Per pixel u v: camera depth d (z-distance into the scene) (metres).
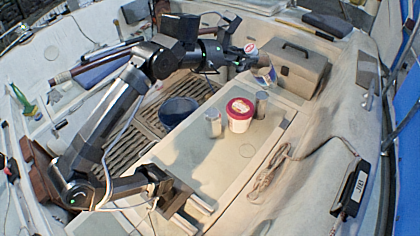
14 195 0.540
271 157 0.752
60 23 1.158
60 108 1.036
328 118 0.560
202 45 0.415
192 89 1.633
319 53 1.007
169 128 1.081
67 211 0.771
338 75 0.723
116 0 1.387
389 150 0.565
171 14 0.343
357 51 0.646
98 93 1.167
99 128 0.304
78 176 0.301
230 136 0.849
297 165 0.600
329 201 0.312
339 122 0.446
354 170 0.307
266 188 0.690
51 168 0.297
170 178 0.544
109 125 0.316
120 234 0.596
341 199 0.277
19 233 0.443
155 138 1.317
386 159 0.551
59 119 1.010
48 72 1.220
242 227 0.606
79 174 0.302
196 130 0.879
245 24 1.229
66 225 0.641
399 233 0.302
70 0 2.662
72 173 0.285
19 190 0.539
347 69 0.616
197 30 0.378
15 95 1.065
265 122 0.886
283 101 0.966
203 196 0.686
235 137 0.844
